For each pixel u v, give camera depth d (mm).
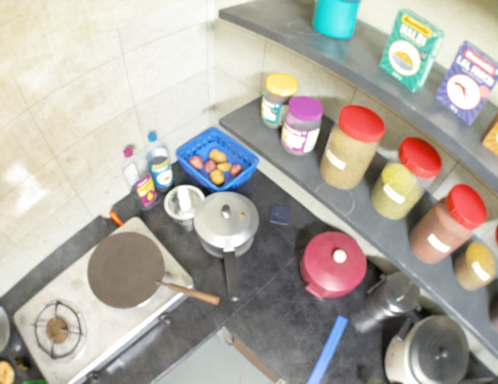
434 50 328
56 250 980
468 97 345
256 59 856
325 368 841
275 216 1125
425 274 571
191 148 1188
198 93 1067
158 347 846
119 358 810
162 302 838
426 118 363
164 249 929
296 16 505
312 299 967
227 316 920
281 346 879
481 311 524
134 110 898
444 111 378
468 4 343
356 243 980
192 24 813
